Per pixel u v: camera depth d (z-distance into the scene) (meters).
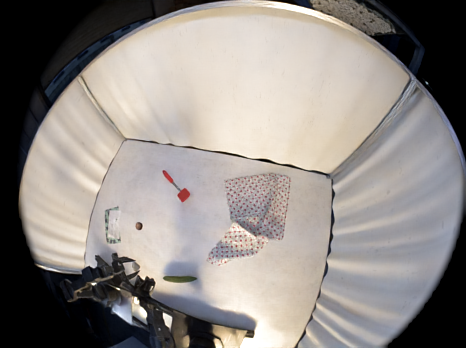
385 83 0.210
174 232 0.646
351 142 0.503
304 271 0.554
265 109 0.504
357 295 0.250
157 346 0.113
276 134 0.619
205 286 0.529
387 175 0.319
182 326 0.369
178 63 0.359
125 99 0.532
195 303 0.480
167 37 0.256
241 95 0.467
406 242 0.163
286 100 0.440
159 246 0.607
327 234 0.631
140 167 0.814
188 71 0.391
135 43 0.250
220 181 0.770
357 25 0.193
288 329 0.392
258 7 0.166
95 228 0.600
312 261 0.574
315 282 0.519
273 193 0.707
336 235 0.596
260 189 0.745
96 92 0.448
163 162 0.827
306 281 0.528
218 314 0.456
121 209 0.682
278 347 0.322
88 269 0.204
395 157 0.285
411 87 0.127
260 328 0.411
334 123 0.447
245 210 0.698
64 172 0.379
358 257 0.361
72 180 0.459
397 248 0.193
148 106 0.587
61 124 0.278
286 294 0.504
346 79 0.280
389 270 0.181
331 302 0.367
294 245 0.618
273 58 0.311
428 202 0.114
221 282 0.542
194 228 0.659
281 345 0.329
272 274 0.558
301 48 0.254
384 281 0.179
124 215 0.667
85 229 0.551
